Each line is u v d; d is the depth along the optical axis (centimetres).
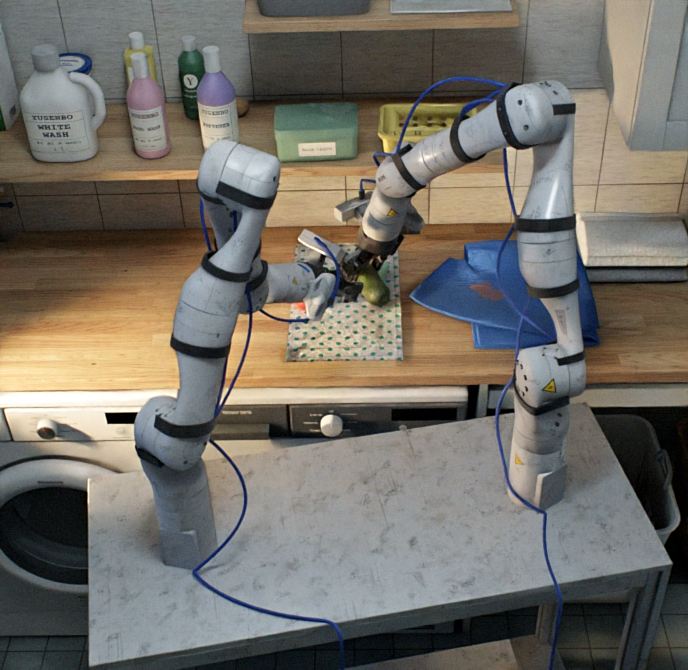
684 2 187.8
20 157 225.0
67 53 233.6
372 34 231.3
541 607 251.3
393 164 184.0
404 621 177.8
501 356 223.0
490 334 227.2
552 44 232.2
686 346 223.6
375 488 196.4
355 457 202.6
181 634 173.4
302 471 200.2
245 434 226.1
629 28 205.1
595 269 239.0
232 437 226.7
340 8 198.6
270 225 263.1
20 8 228.8
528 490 188.3
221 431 226.2
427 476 198.3
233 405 224.9
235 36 232.1
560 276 167.9
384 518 190.8
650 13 190.3
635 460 294.0
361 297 239.3
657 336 226.4
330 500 194.5
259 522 191.0
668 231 238.7
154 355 226.8
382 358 223.1
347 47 233.3
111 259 254.5
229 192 150.5
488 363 221.5
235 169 150.0
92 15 229.6
